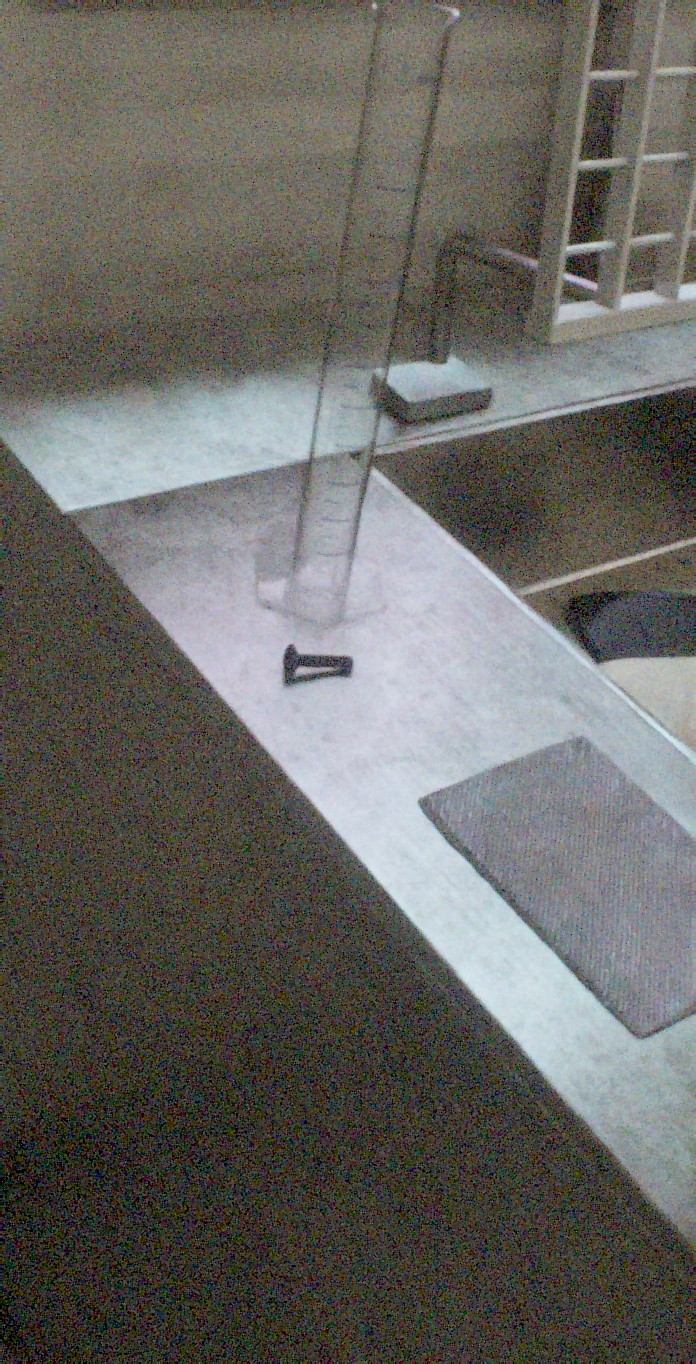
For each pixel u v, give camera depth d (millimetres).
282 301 938
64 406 761
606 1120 470
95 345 819
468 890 539
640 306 685
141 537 680
